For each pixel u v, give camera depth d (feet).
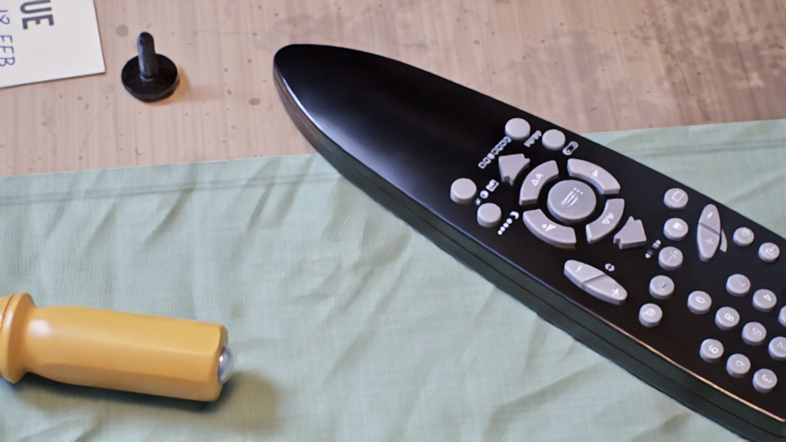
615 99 2.083
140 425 1.816
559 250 1.873
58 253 1.936
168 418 1.822
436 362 1.867
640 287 1.847
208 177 2.000
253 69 2.096
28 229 1.953
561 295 1.849
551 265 1.865
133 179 1.996
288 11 2.150
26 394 1.834
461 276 1.931
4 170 2.002
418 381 1.854
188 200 1.981
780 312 1.830
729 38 2.141
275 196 1.987
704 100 2.085
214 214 1.970
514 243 1.881
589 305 1.840
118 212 1.969
